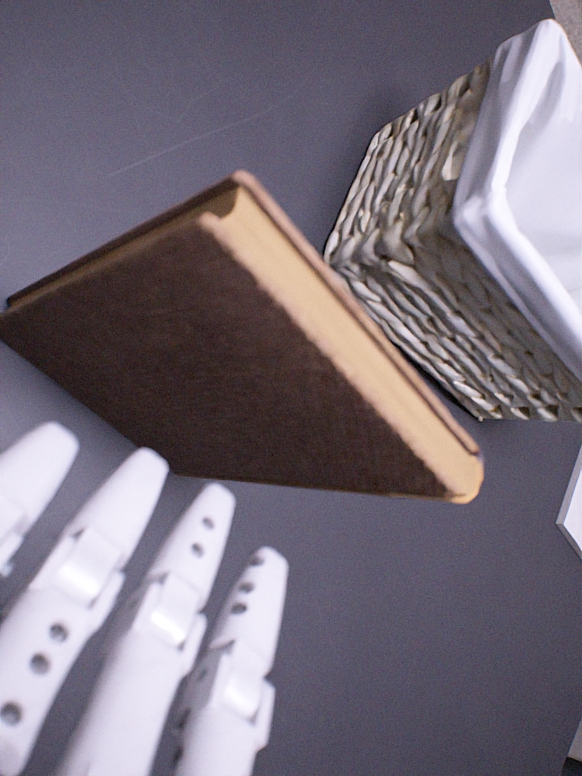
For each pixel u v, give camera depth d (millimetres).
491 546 542
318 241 429
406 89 506
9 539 110
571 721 612
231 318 175
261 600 144
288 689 386
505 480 563
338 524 424
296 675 391
